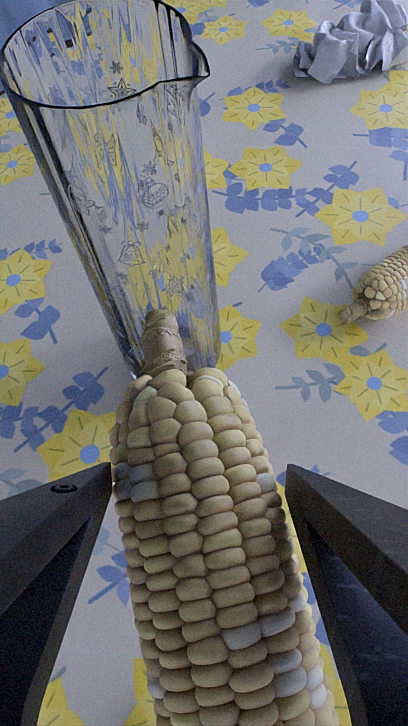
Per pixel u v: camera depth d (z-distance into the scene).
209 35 0.697
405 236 0.501
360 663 0.098
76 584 0.117
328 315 0.464
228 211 0.536
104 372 0.455
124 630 0.354
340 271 0.487
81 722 0.330
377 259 0.490
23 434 0.432
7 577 0.081
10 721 0.090
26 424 0.436
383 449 0.400
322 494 0.113
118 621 0.357
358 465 0.396
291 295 0.478
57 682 0.342
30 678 0.095
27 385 0.455
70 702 0.336
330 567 0.115
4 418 0.441
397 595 0.078
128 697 0.335
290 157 0.568
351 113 0.595
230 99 0.626
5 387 0.455
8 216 0.560
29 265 0.523
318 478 0.126
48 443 0.426
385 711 0.092
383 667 0.097
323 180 0.547
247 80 0.641
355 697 0.096
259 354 0.450
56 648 0.107
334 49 0.595
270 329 0.462
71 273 0.513
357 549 0.093
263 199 0.540
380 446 0.402
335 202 0.530
